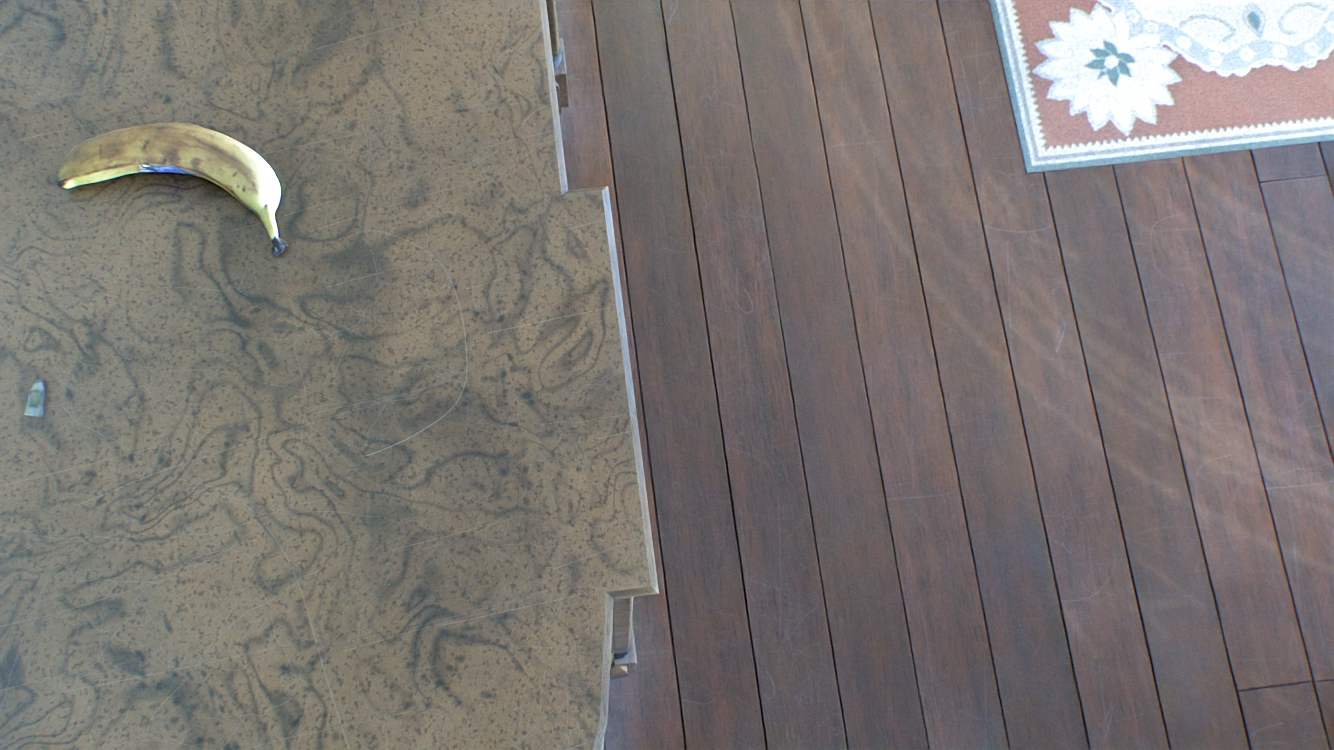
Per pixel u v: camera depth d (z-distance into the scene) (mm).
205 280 977
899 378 2146
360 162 1004
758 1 2327
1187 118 2275
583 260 986
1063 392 2145
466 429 950
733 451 2109
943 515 2087
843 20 2320
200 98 1016
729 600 2046
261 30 1033
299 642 908
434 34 1034
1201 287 2198
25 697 895
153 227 987
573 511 935
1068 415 2135
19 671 899
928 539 2076
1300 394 2151
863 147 2255
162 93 1017
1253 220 2231
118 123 1009
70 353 960
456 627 912
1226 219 2231
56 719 891
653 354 2150
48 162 1000
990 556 2071
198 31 1031
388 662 905
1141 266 2206
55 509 929
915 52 2305
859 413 2129
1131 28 2320
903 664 2024
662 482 2094
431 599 917
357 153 1006
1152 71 2298
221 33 1031
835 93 2281
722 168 2240
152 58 1025
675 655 2022
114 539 924
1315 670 2032
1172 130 2268
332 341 966
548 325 972
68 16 1033
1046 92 2283
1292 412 2142
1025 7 2327
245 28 1033
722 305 2174
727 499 2088
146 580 917
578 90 2275
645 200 2222
